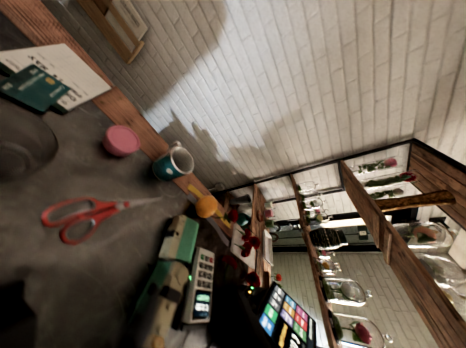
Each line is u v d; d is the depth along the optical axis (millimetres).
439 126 871
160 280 298
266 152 1254
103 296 251
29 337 126
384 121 916
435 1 603
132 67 1045
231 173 1515
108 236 281
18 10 267
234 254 623
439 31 648
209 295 391
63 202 238
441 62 708
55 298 209
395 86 799
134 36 872
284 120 1049
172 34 868
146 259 326
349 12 670
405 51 711
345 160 1141
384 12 648
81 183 271
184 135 1332
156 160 403
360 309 1607
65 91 284
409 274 639
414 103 828
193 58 923
